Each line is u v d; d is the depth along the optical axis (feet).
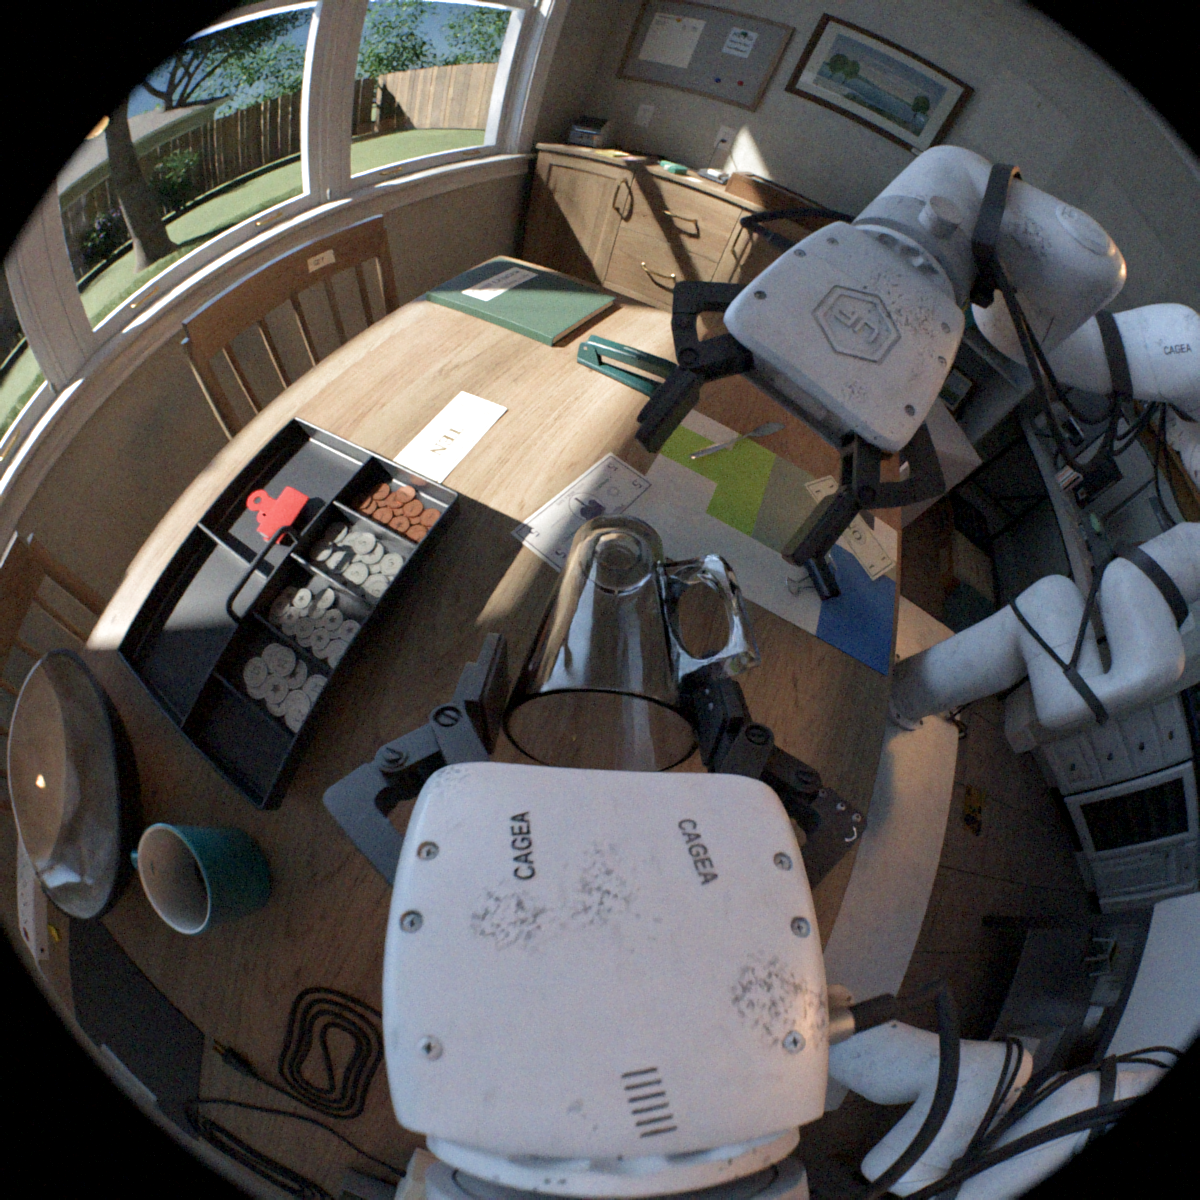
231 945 0.561
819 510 0.629
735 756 0.420
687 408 0.657
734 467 1.712
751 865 0.285
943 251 0.421
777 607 1.466
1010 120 1.379
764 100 2.836
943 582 5.498
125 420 1.411
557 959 0.204
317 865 0.783
